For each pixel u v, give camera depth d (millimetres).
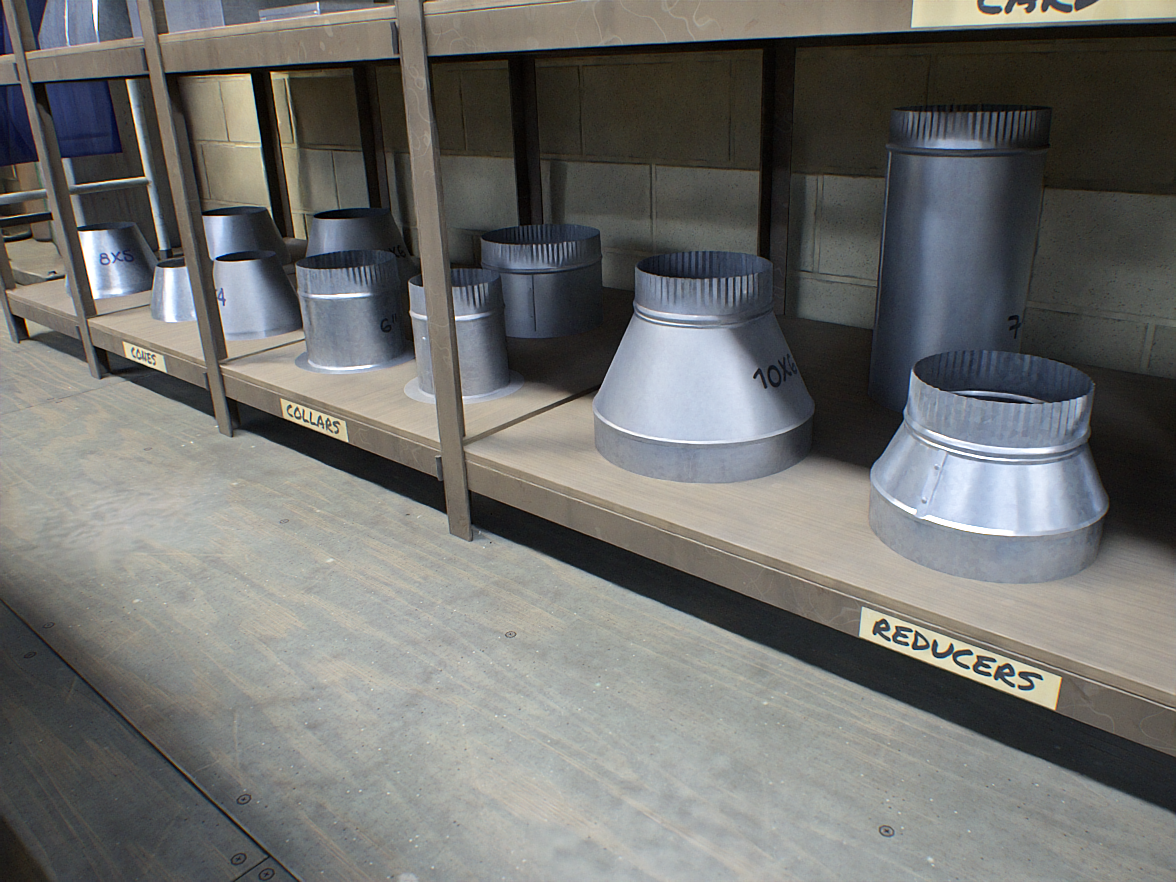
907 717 793
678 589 1001
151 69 1275
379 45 955
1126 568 780
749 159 1600
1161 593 742
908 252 1072
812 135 1510
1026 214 1030
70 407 1636
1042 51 1254
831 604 795
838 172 1505
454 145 2075
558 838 683
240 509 1224
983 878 634
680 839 678
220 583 1046
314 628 955
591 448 1068
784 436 974
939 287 1058
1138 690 642
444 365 1041
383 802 723
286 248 2195
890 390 1144
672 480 976
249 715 827
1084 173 1264
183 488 1293
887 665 863
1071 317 1333
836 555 820
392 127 2197
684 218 1728
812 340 1439
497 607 981
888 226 1099
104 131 2619
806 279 1600
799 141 1528
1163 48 1161
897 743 764
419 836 689
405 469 1328
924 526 785
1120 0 522
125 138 2668
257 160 2632
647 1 730
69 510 1239
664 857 663
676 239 1755
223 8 1422
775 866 652
